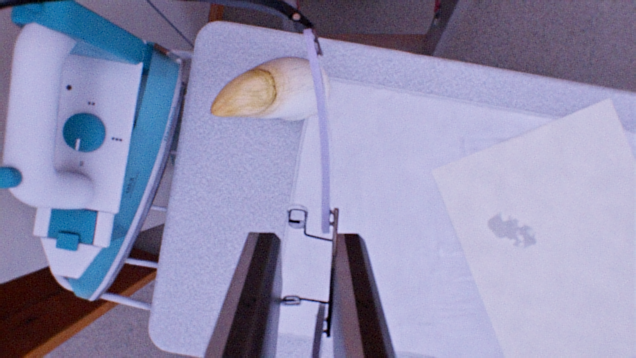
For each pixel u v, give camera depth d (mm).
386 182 374
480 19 1250
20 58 241
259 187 374
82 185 307
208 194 374
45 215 324
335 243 82
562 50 1252
